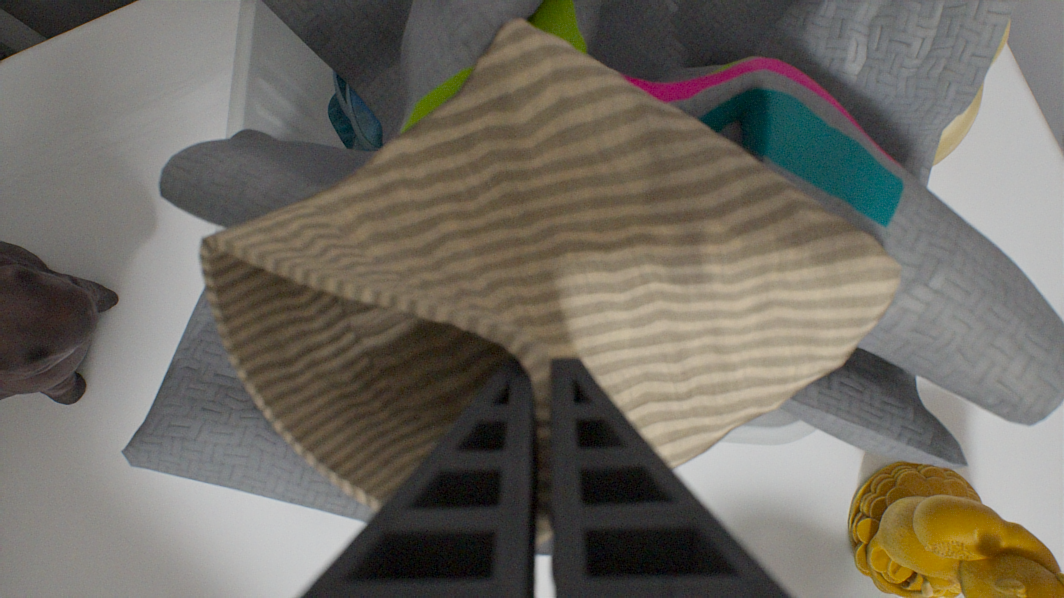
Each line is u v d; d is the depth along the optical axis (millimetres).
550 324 148
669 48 237
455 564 72
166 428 191
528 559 70
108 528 289
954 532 234
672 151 131
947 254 141
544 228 142
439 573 73
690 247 136
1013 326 139
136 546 289
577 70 129
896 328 144
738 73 150
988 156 294
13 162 300
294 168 160
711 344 149
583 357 151
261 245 109
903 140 213
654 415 156
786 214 131
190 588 287
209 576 287
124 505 290
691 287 142
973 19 184
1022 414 143
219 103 301
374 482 112
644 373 154
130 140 300
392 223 135
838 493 286
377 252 129
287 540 288
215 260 112
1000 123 295
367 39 236
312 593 63
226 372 200
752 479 287
